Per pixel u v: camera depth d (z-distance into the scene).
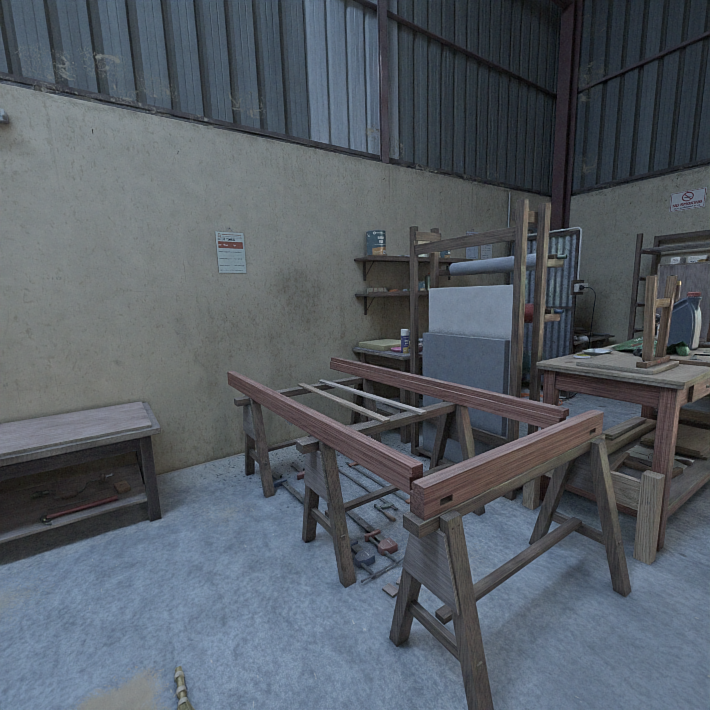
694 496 2.246
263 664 1.306
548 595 1.558
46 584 1.714
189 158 2.615
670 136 4.234
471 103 4.190
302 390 2.637
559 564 1.731
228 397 2.973
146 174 2.487
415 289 2.742
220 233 2.785
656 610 1.469
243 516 2.197
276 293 3.089
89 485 2.319
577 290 3.972
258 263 2.975
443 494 1.090
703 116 3.994
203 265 2.751
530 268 2.353
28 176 2.168
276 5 2.908
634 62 4.421
